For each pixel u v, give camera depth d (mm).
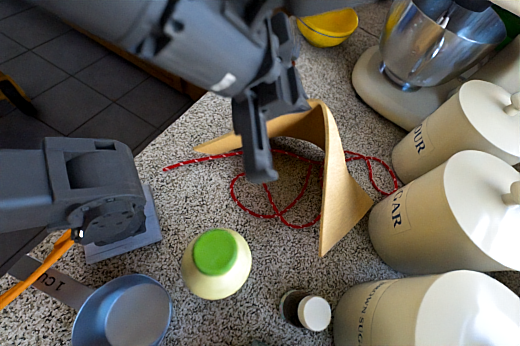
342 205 297
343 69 577
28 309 263
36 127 1241
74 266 289
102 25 96
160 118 1428
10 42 1427
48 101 1318
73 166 206
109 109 1379
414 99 527
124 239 304
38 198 175
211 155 396
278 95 147
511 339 191
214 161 393
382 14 742
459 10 497
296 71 162
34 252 287
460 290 205
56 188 181
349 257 372
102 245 294
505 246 236
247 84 148
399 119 505
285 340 305
